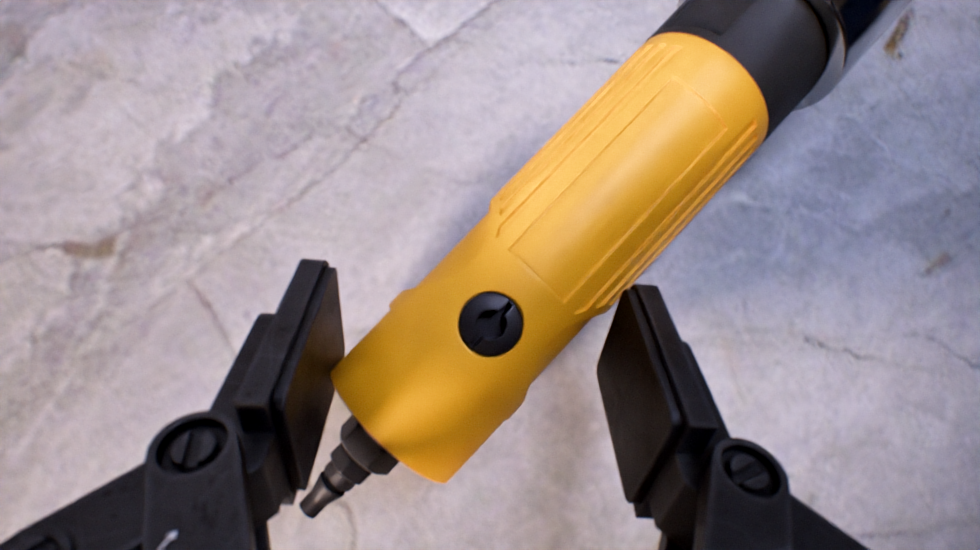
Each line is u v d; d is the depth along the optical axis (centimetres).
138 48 14.4
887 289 16.2
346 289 14.4
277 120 14.7
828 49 11.9
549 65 15.8
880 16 11.8
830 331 15.9
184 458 7.4
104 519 7.0
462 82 15.4
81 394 13.3
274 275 14.2
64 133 14.0
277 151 14.6
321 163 14.7
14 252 13.5
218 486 7.0
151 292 13.8
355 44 15.2
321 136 14.7
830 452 15.5
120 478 7.5
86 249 13.7
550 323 10.7
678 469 8.7
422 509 14.0
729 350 15.4
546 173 11.2
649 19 16.3
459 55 15.5
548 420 14.6
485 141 15.3
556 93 15.7
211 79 14.6
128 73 14.3
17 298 13.4
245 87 14.7
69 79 14.1
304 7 15.1
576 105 15.7
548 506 14.3
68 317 13.5
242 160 14.4
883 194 16.6
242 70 14.7
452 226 14.9
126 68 14.3
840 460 15.5
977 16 17.8
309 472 10.0
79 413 13.3
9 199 13.6
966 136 17.2
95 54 14.3
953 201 16.9
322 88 14.9
